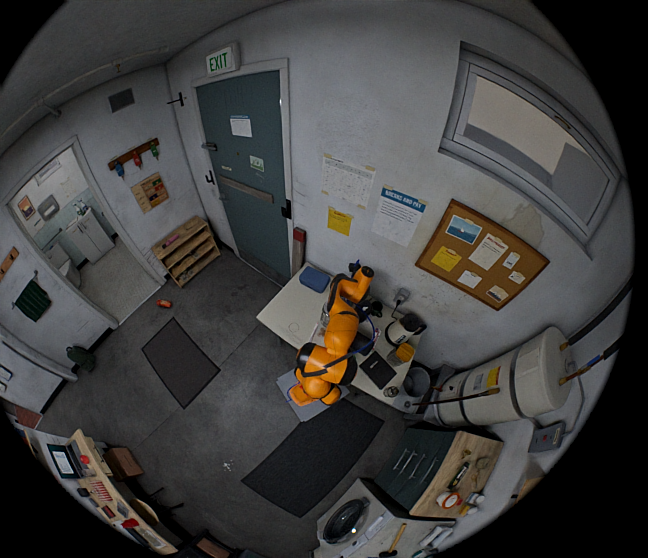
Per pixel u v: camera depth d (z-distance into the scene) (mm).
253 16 532
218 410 1303
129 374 1372
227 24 610
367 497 528
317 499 703
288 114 856
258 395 1439
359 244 1131
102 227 2454
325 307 1086
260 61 723
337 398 723
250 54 714
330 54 553
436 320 1060
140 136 1298
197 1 284
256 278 2347
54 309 917
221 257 2579
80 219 1961
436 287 931
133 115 1130
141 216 1678
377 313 1188
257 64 731
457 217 651
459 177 569
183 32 550
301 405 953
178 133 1617
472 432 658
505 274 586
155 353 1604
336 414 1305
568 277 301
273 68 713
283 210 1264
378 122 651
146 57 705
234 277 2354
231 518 471
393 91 533
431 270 885
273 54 665
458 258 741
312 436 1171
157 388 1346
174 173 1810
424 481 406
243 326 1920
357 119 695
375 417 1247
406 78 470
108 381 1230
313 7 412
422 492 332
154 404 1218
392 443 1039
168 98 1314
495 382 545
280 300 1341
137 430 954
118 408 1051
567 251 289
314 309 1291
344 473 889
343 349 574
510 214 477
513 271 548
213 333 1847
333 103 705
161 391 1334
